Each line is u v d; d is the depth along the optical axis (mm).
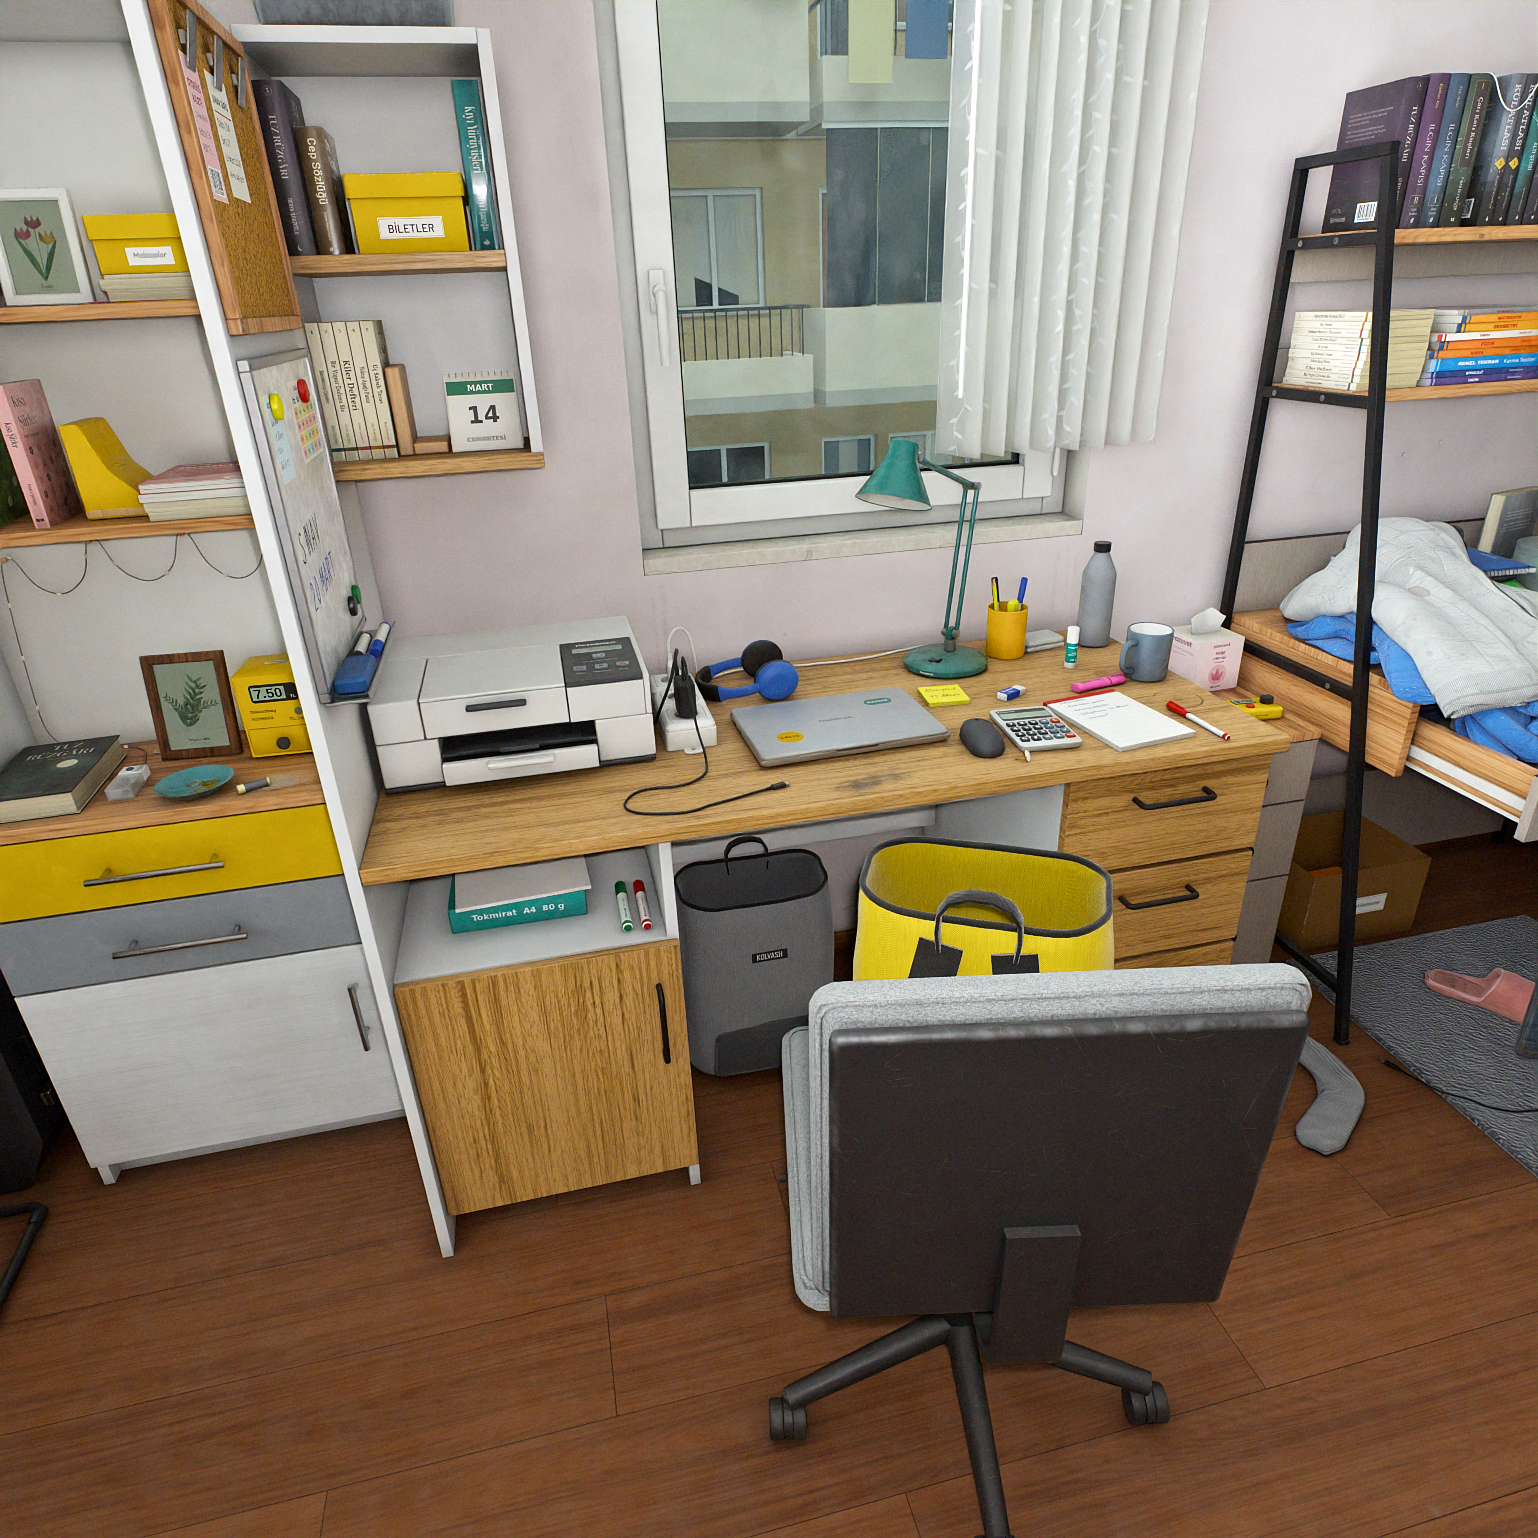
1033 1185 906
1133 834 1633
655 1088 1623
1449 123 1692
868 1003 827
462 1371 1466
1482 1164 1735
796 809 1439
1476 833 2660
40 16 1255
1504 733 1655
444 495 1749
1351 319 1796
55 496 1465
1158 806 1576
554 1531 1270
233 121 1162
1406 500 2212
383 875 1334
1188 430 2022
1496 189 1758
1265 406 2001
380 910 1431
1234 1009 832
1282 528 2168
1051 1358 1012
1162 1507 1269
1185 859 1695
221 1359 1496
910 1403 1399
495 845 1372
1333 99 1817
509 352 1658
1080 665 1929
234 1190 1785
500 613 1856
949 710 1749
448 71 1451
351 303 1577
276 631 1758
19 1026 1747
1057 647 2030
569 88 1545
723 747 1642
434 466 1504
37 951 1577
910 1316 1518
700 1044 1967
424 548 1778
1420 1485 1281
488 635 1744
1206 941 1774
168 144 965
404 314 1600
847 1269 964
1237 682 2204
